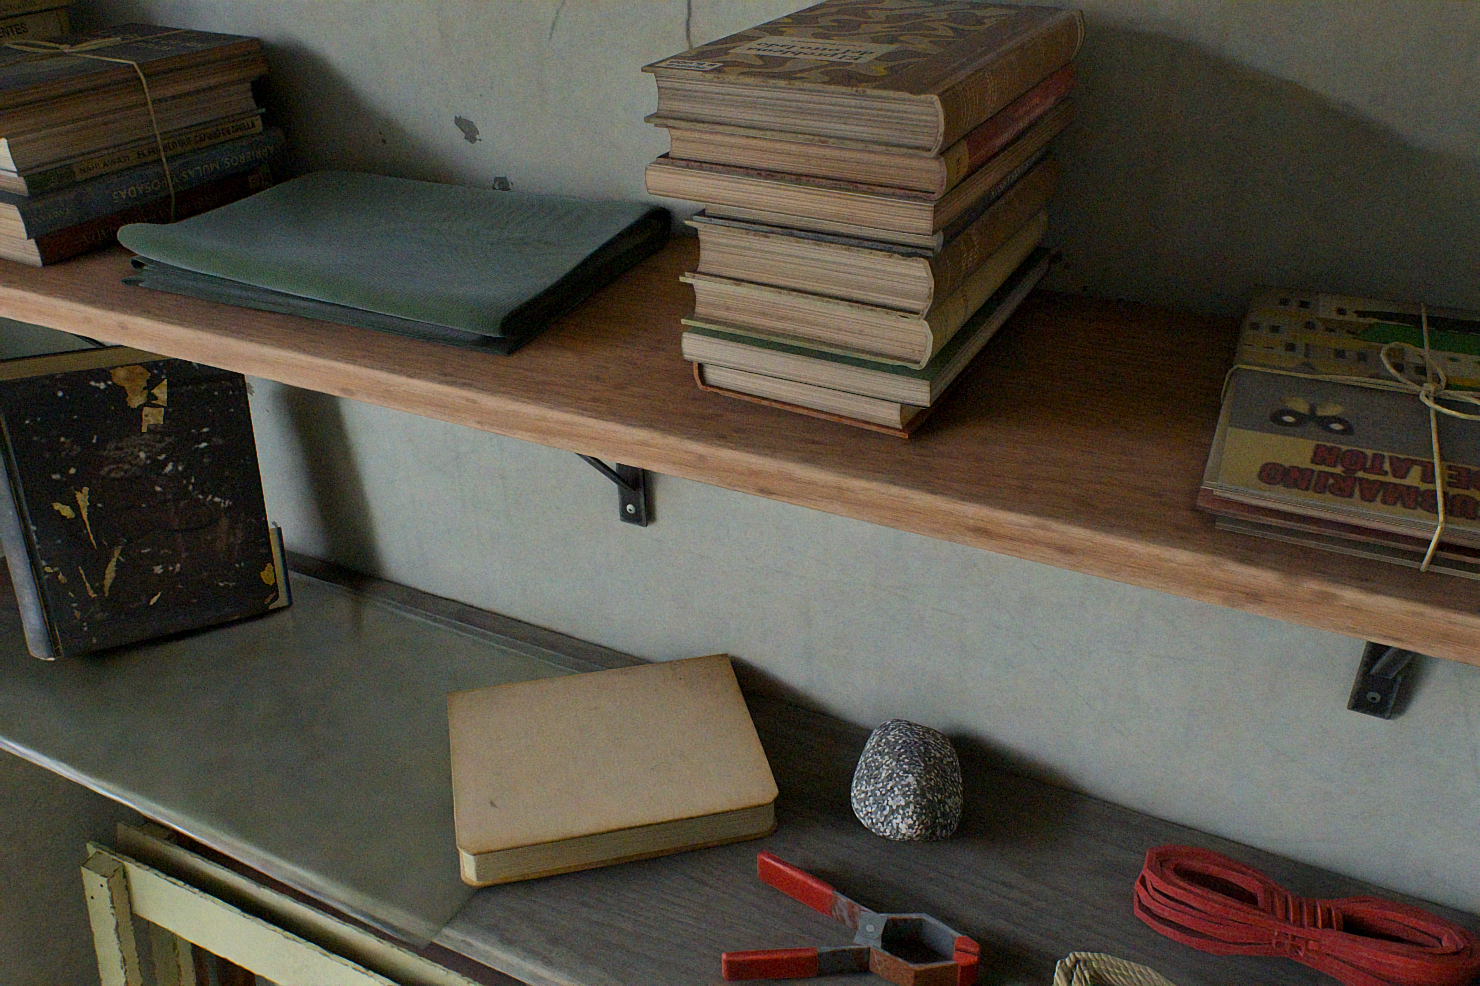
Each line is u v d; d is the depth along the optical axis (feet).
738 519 3.106
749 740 3.024
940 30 1.950
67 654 3.433
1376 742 2.599
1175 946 2.610
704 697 3.165
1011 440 1.888
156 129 2.749
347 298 2.262
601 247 2.435
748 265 1.895
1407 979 2.440
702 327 1.981
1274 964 2.567
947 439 1.894
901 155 1.642
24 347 4.181
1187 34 2.128
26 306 2.528
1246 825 2.848
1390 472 1.613
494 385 2.088
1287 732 2.684
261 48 3.084
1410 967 2.423
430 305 2.201
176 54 2.777
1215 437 1.737
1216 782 2.829
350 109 3.047
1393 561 1.580
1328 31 2.031
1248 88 2.124
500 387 2.080
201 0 3.098
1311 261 2.210
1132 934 2.639
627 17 2.591
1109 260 2.373
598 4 2.607
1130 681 2.805
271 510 3.983
